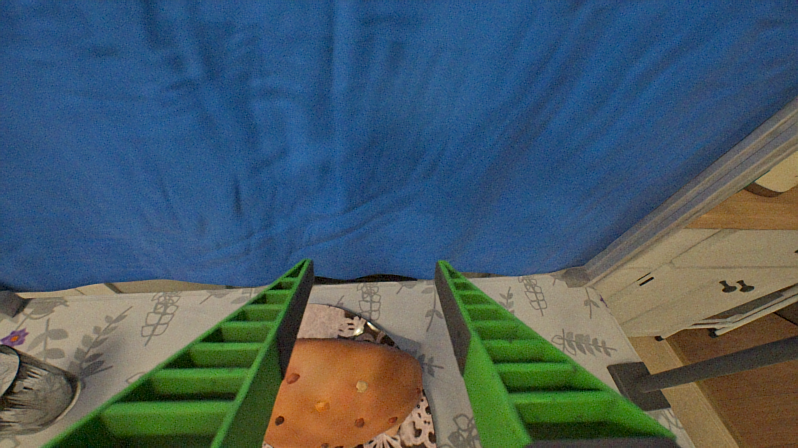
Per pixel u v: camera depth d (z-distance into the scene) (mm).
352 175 295
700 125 296
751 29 221
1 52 183
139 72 195
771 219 523
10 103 212
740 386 1242
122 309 389
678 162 340
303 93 229
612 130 289
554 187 350
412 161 299
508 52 216
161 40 184
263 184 296
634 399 395
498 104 247
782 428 1152
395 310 442
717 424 1128
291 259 413
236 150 258
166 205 295
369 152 278
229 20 188
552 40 211
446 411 364
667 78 249
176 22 180
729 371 310
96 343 359
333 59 208
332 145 265
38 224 308
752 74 256
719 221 512
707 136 313
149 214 305
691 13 213
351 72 216
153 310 394
